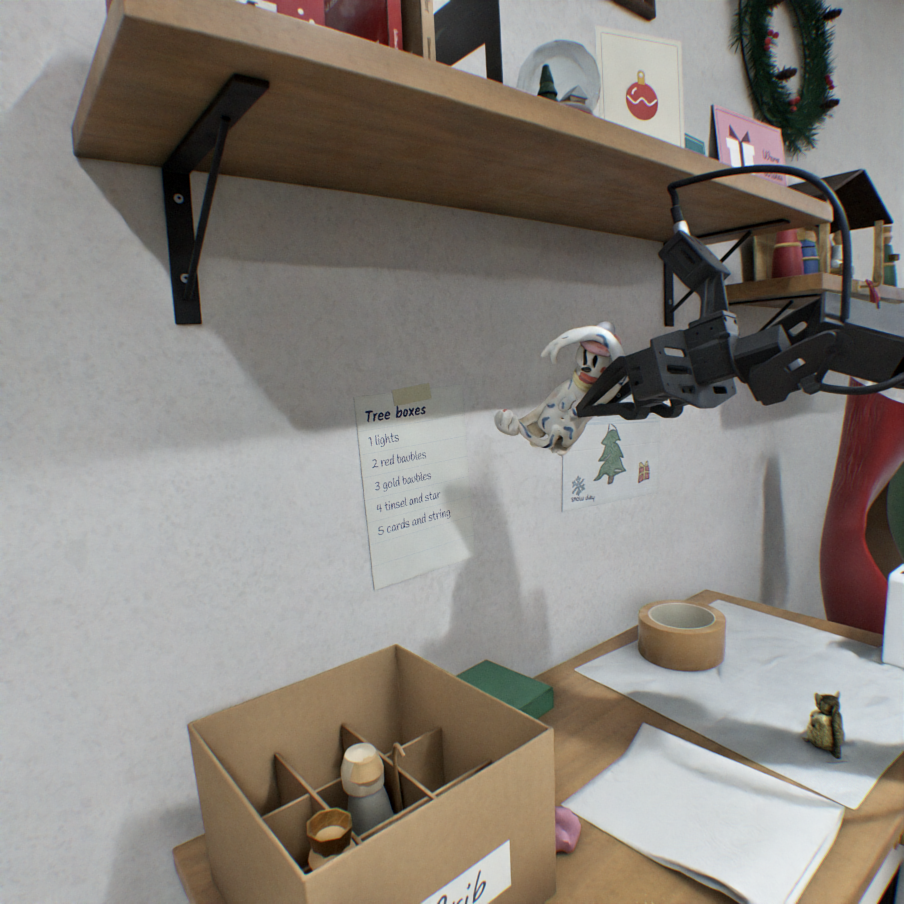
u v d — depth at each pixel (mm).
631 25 770
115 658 449
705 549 984
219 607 497
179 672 480
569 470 754
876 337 391
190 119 362
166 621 471
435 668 478
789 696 626
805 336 440
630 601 862
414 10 380
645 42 595
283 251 508
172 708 478
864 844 421
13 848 411
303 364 527
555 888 404
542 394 716
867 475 854
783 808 442
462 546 655
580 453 764
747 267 1003
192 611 484
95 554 436
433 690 485
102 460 435
